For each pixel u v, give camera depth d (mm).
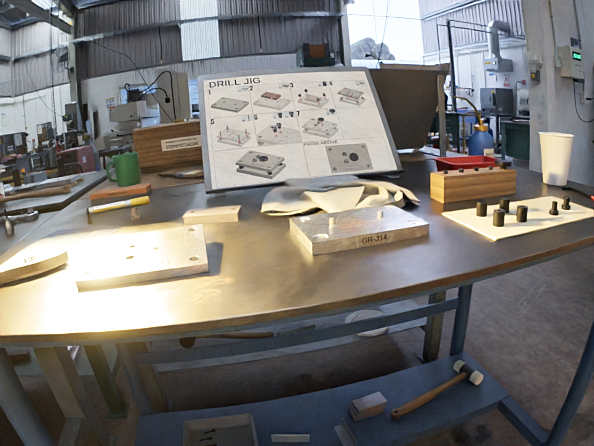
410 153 1248
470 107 8446
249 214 641
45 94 8307
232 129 850
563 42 2191
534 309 1629
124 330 306
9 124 7930
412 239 469
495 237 438
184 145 1264
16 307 337
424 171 914
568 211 508
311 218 535
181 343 1356
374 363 1453
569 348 1271
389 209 550
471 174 619
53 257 437
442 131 1116
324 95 915
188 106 6806
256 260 444
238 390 1353
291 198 709
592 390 994
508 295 1809
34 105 8325
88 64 8540
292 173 830
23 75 8129
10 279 400
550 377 1144
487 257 391
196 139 1264
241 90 891
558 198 586
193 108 8803
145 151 1241
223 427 961
